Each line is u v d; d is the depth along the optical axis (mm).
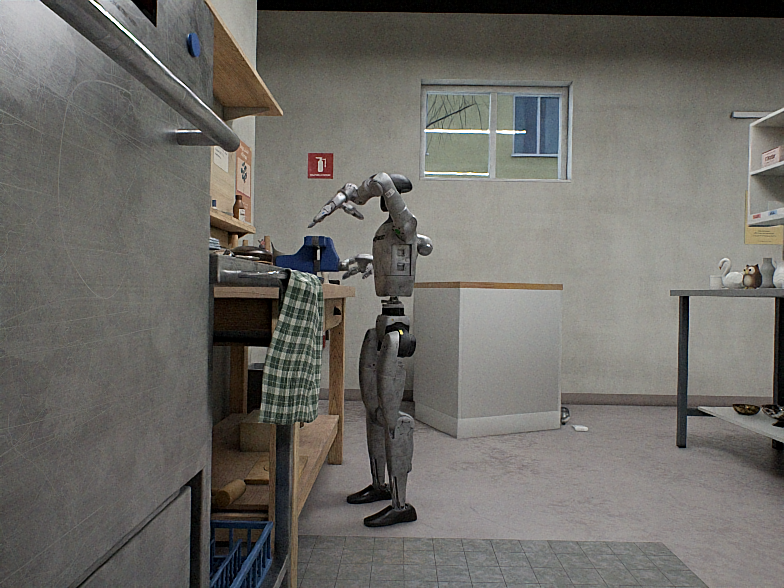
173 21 592
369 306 4473
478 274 4466
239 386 2794
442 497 2368
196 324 675
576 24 4452
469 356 3364
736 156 4449
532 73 4456
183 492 700
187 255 642
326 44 4466
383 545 1908
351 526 2058
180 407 630
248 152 3184
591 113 4455
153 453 562
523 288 3517
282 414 921
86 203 436
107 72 463
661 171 4453
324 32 4466
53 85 392
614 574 1736
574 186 4458
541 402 3583
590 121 4455
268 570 1317
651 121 4452
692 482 2619
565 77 4455
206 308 708
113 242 477
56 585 406
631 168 4455
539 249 4462
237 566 1324
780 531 2081
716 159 4450
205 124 533
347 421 3738
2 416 348
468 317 3359
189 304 651
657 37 4448
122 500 501
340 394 2791
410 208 4468
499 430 3457
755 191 3232
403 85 4464
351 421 3740
